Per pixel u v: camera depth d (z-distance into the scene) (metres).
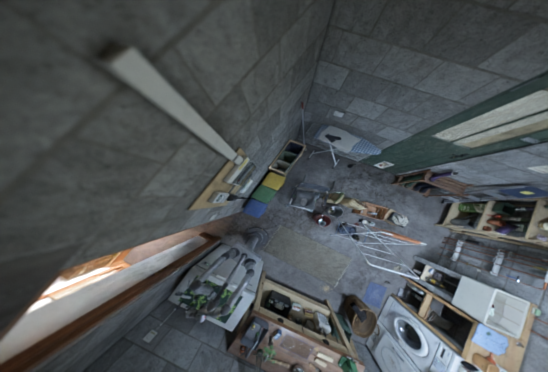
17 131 0.222
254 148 1.121
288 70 0.836
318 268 2.246
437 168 1.893
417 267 2.249
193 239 2.028
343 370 1.248
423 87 1.047
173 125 0.435
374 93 1.237
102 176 0.356
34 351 0.583
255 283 1.643
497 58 0.776
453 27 0.734
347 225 2.383
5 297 0.333
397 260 2.271
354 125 1.718
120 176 0.393
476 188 1.982
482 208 2.049
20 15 0.177
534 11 0.610
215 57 0.419
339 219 2.403
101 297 0.901
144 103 0.339
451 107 1.105
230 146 0.794
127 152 0.372
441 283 2.005
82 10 0.208
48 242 0.344
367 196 2.481
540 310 1.350
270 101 0.876
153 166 0.461
